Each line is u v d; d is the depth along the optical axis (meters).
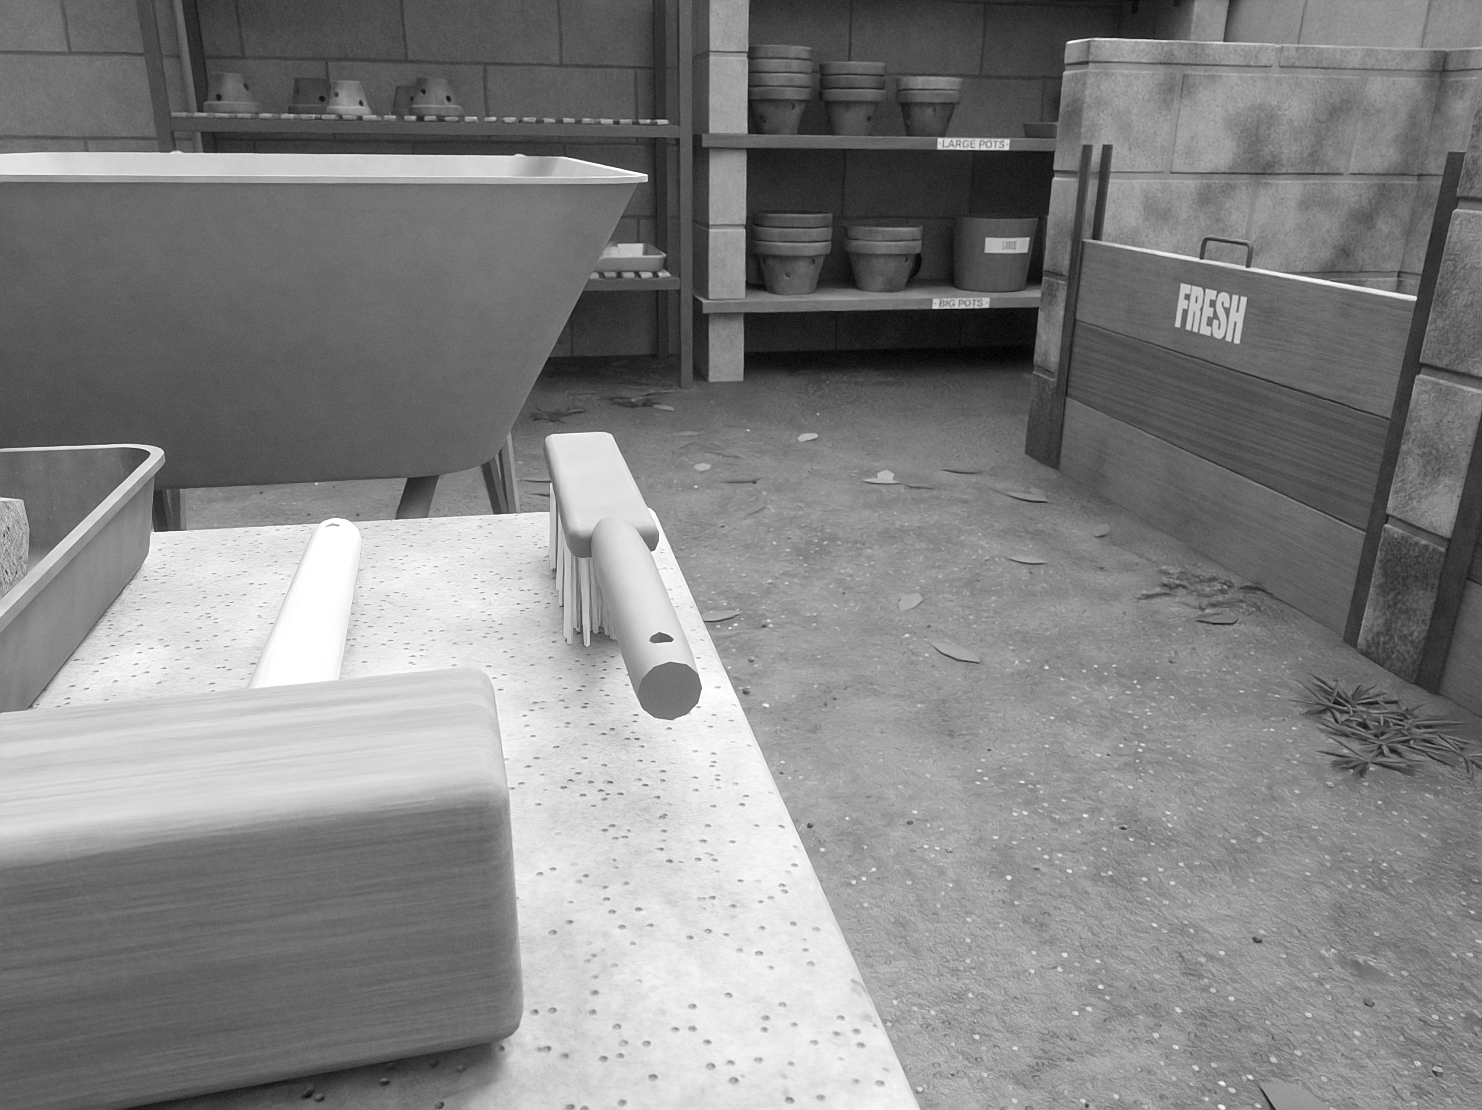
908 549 1.833
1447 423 1.321
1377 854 1.063
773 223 3.016
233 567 0.513
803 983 0.266
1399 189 2.270
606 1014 0.255
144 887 0.208
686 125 2.726
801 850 0.317
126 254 0.715
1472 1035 0.848
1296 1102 0.784
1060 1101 0.785
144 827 0.208
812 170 3.343
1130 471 2.030
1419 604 1.378
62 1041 0.212
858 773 1.187
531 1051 0.245
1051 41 3.358
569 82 3.127
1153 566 1.776
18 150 2.915
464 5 3.011
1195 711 1.325
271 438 0.838
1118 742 1.255
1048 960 0.920
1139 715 1.314
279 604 0.474
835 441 2.480
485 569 0.515
